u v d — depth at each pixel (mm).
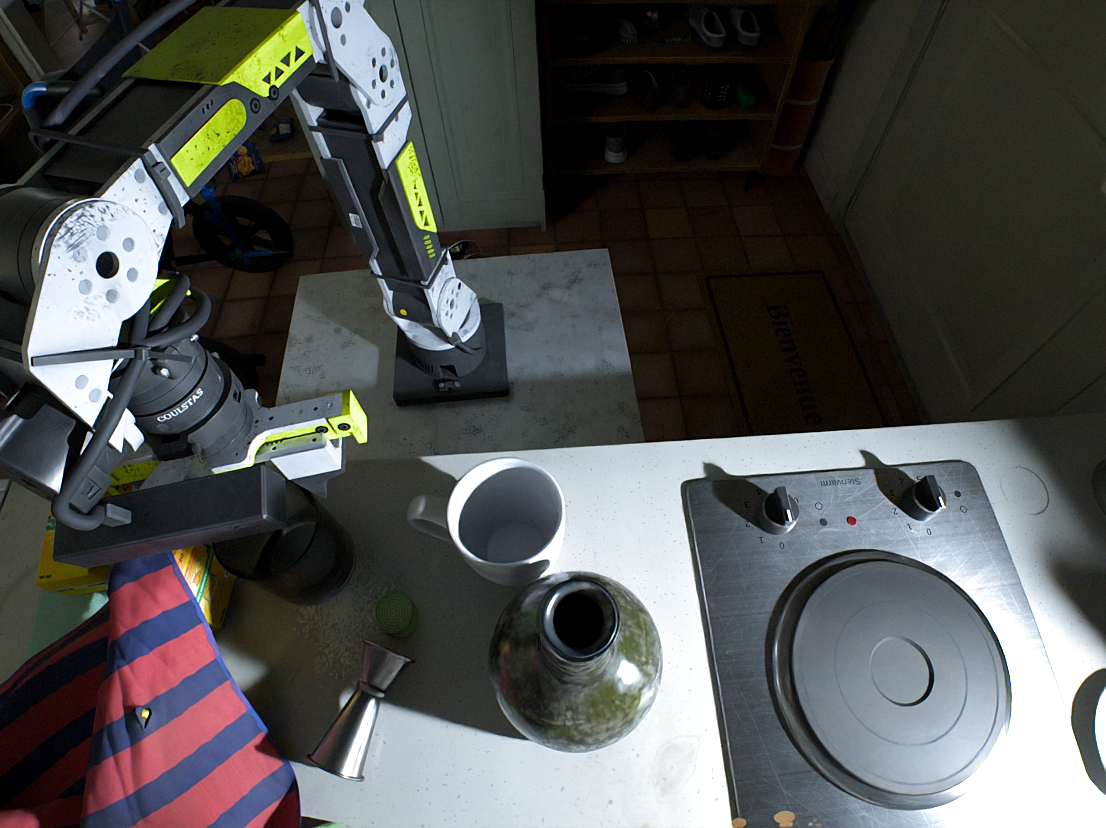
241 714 392
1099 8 884
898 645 436
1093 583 469
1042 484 519
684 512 509
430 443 685
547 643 247
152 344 254
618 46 1634
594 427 695
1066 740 403
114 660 345
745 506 507
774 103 1776
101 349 237
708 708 428
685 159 1944
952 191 1368
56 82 837
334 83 370
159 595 363
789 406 1607
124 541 276
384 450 680
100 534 277
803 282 1844
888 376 1667
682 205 2037
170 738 349
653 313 1784
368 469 530
